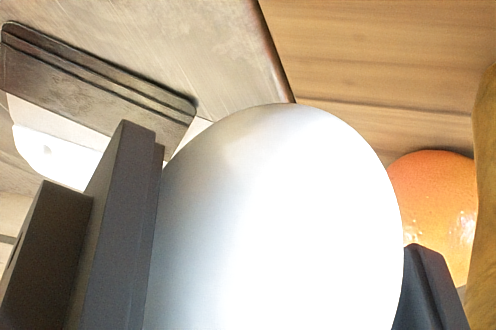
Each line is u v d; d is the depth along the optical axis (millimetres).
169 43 282
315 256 82
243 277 82
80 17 284
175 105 326
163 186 92
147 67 307
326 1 228
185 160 92
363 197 87
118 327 66
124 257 73
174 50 286
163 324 87
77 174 403
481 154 214
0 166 520
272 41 268
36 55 320
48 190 86
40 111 372
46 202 84
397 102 272
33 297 73
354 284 85
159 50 290
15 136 398
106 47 301
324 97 285
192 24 264
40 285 75
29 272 75
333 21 237
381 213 89
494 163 208
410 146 302
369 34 237
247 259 82
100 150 392
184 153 94
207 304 83
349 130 94
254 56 272
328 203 84
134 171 85
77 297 71
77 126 376
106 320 66
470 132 277
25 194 574
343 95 279
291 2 234
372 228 87
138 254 75
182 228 86
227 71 289
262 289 82
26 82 343
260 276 82
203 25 263
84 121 362
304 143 87
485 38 221
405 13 222
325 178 85
